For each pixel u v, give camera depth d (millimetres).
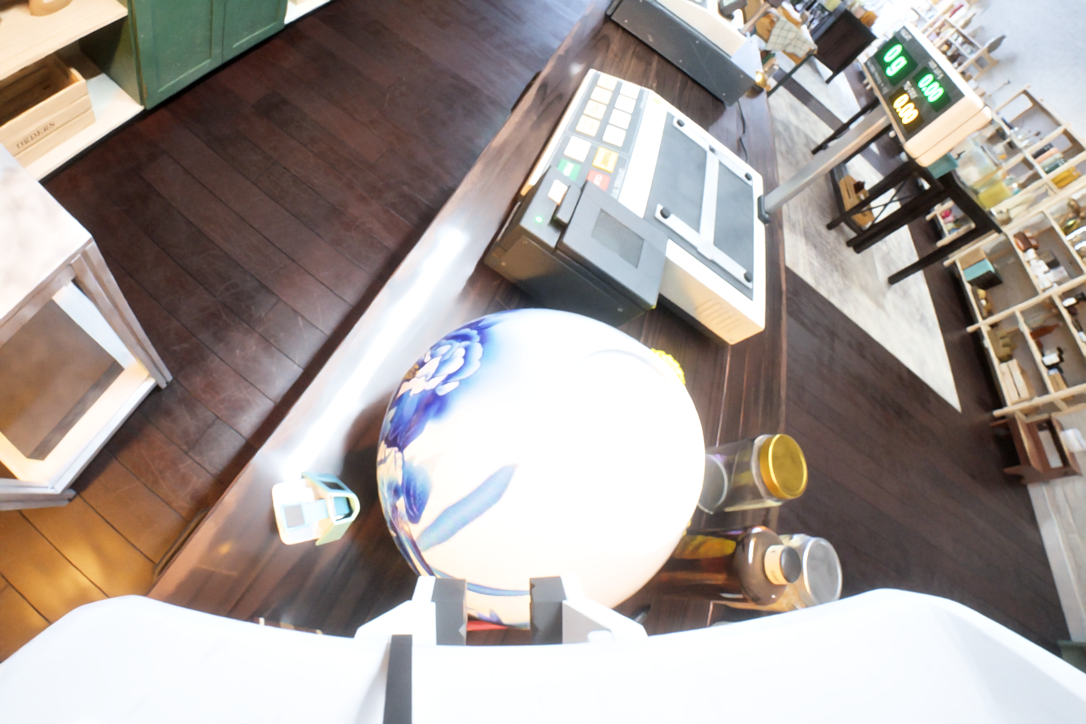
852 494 1542
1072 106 2957
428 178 1862
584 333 309
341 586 326
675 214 632
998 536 1617
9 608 643
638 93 821
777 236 882
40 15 1039
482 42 2589
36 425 738
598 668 64
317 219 1581
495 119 2221
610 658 66
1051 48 3403
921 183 4528
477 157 2026
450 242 598
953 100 400
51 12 1057
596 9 1208
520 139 767
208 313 1257
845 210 2766
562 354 286
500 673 65
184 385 1113
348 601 319
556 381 269
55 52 1231
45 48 992
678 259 582
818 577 328
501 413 264
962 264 3290
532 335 315
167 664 62
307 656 70
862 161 4019
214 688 58
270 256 1438
